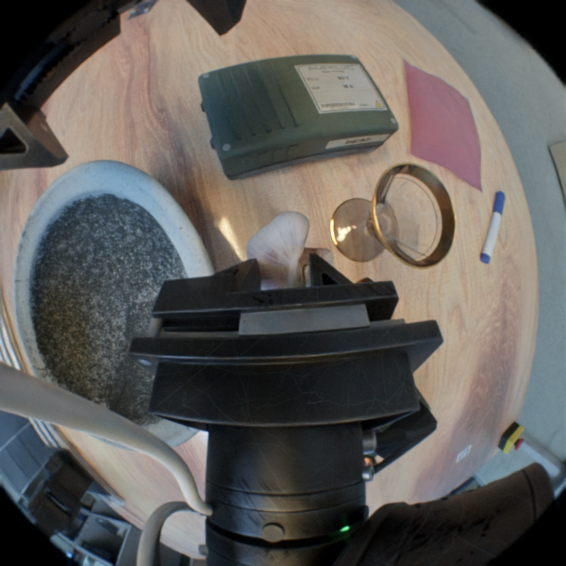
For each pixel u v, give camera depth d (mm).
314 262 120
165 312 75
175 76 185
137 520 266
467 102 219
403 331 60
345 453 52
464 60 261
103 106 177
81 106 168
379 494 293
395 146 221
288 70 145
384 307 73
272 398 57
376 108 156
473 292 254
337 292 72
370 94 154
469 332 261
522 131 253
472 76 286
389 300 70
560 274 299
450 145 226
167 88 187
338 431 56
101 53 147
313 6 174
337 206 224
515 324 277
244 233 219
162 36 164
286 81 147
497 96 258
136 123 190
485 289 256
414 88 212
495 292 260
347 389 56
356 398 54
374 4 173
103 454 235
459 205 237
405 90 211
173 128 197
